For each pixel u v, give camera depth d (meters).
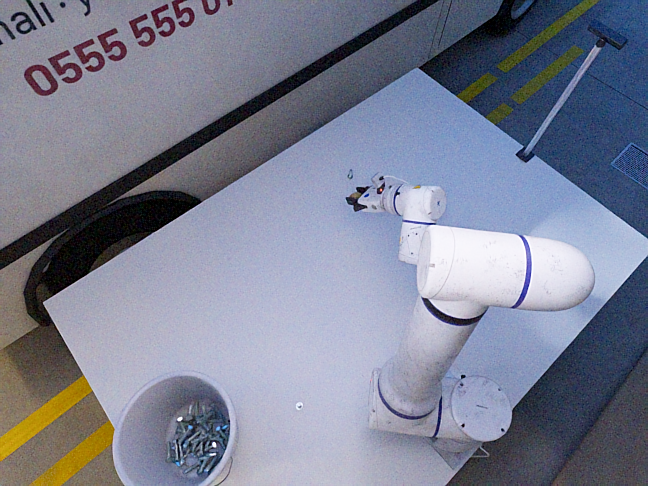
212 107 1.728
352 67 2.234
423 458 1.261
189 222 1.622
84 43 1.212
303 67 1.956
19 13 1.056
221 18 1.473
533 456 2.024
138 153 1.621
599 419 2.088
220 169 2.038
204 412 1.274
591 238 1.638
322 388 1.347
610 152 2.940
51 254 1.630
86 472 1.941
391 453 1.265
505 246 0.629
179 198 1.940
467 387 1.080
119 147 1.541
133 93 1.431
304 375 1.365
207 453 1.232
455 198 1.709
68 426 2.029
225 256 1.558
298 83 1.991
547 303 0.630
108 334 1.410
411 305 1.488
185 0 1.336
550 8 3.704
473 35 3.500
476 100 3.144
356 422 1.303
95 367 1.359
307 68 1.963
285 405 1.320
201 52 1.510
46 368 2.153
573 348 2.278
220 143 1.911
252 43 1.646
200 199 2.088
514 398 1.349
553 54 3.415
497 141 1.860
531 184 1.753
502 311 1.487
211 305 1.468
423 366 0.842
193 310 1.457
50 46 1.156
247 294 1.490
